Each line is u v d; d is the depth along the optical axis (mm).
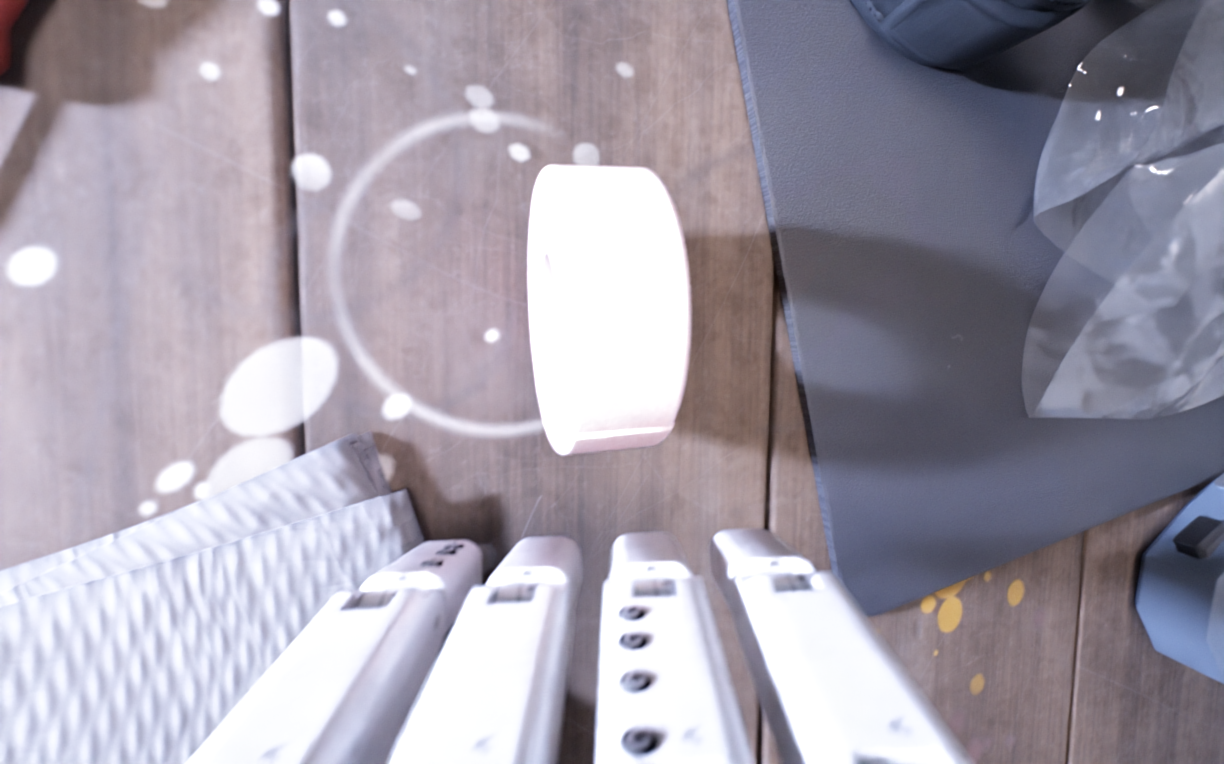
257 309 171
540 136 187
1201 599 245
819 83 204
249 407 172
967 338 230
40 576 156
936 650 245
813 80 204
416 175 179
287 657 77
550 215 143
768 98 200
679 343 132
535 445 195
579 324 125
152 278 163
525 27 183
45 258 157
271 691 70
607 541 204
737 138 204
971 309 229
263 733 64
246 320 170
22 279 156
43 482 161
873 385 220
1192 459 267
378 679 74
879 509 226
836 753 59
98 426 163
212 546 166
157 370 165
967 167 223
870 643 76
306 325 175
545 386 167
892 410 223
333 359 177
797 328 210
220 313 168
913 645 242
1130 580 271
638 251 129
